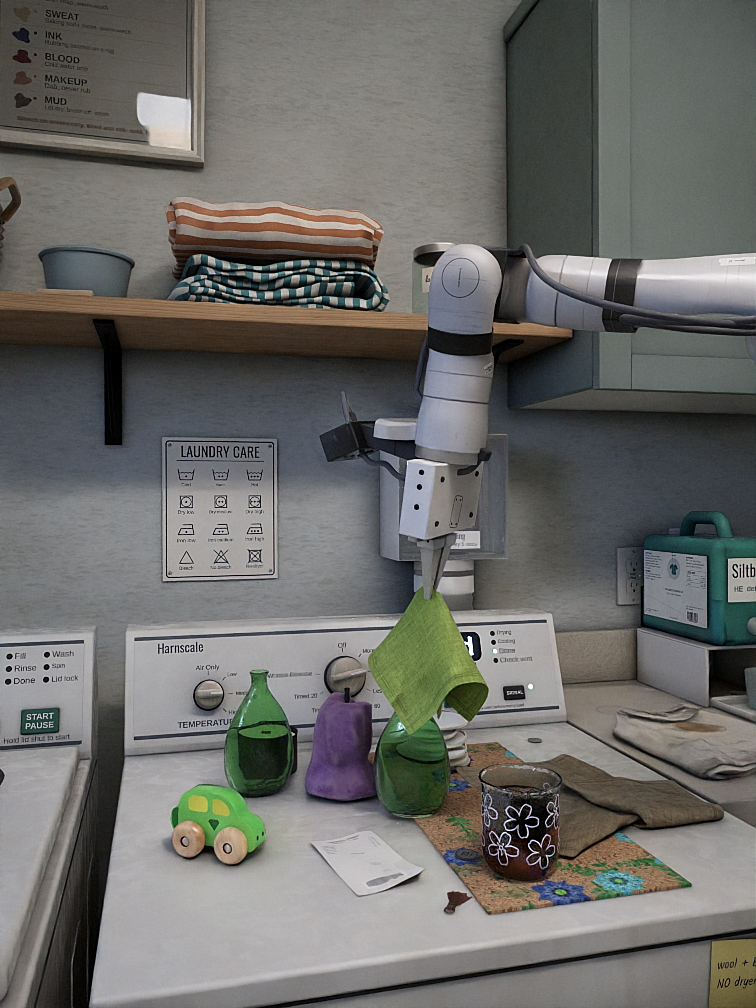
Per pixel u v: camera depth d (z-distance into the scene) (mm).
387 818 925
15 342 1332
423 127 1531
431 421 838
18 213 1356
